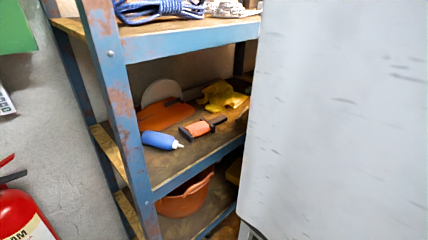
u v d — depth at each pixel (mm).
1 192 613
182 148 669
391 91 236
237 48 1195
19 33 453
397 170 260
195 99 985
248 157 469
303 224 413
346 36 253
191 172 607
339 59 267
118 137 403
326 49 276
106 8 293
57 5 585
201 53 1030
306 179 371
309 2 270
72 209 881
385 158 264
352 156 294
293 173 391
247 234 631
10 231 585
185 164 606
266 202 487
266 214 503
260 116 399
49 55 621
